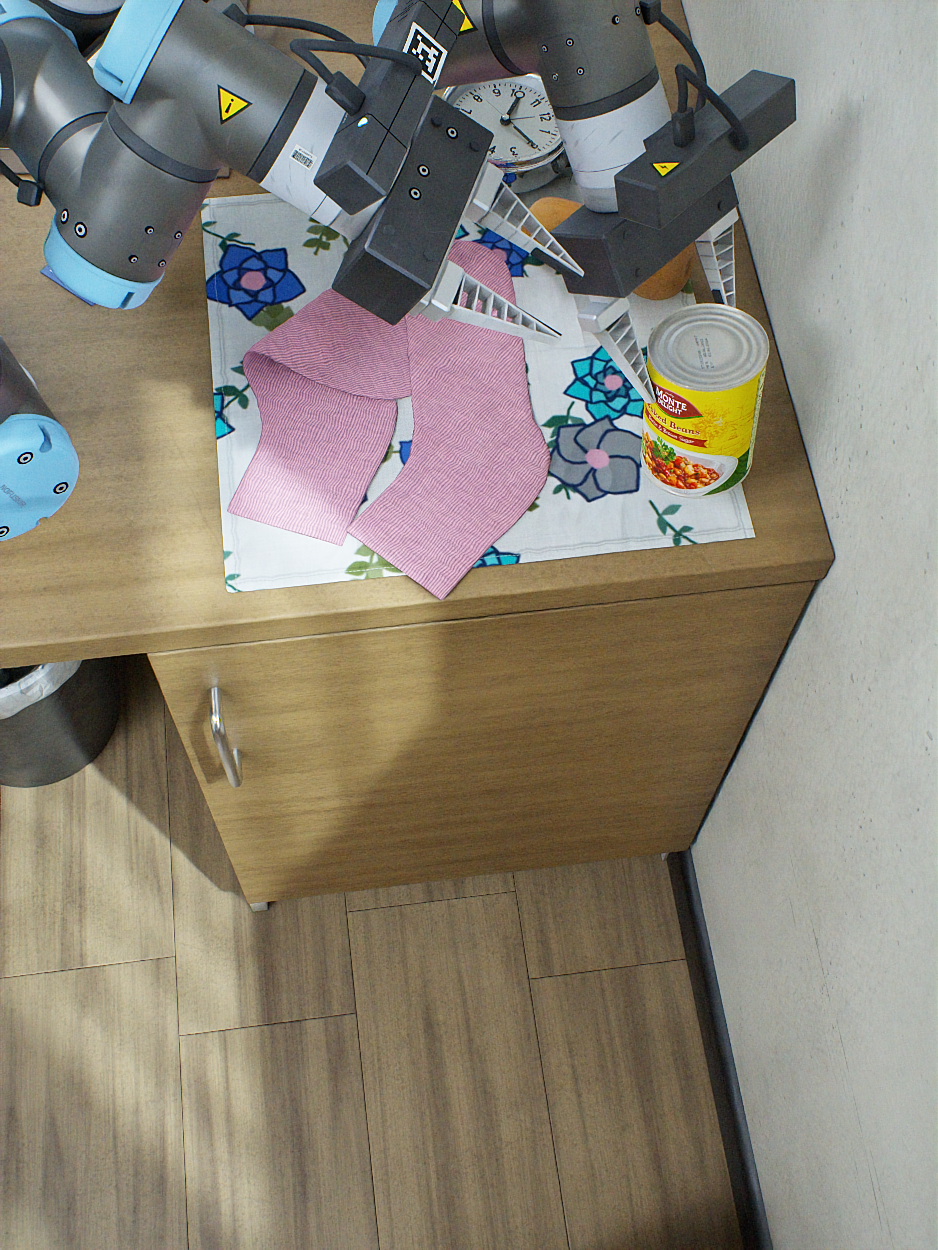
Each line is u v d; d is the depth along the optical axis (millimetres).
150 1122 1564
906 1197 1037
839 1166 1193
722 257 938
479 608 1031
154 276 807
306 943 1653
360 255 755
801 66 997
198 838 1704
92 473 1052
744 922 1422
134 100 741
